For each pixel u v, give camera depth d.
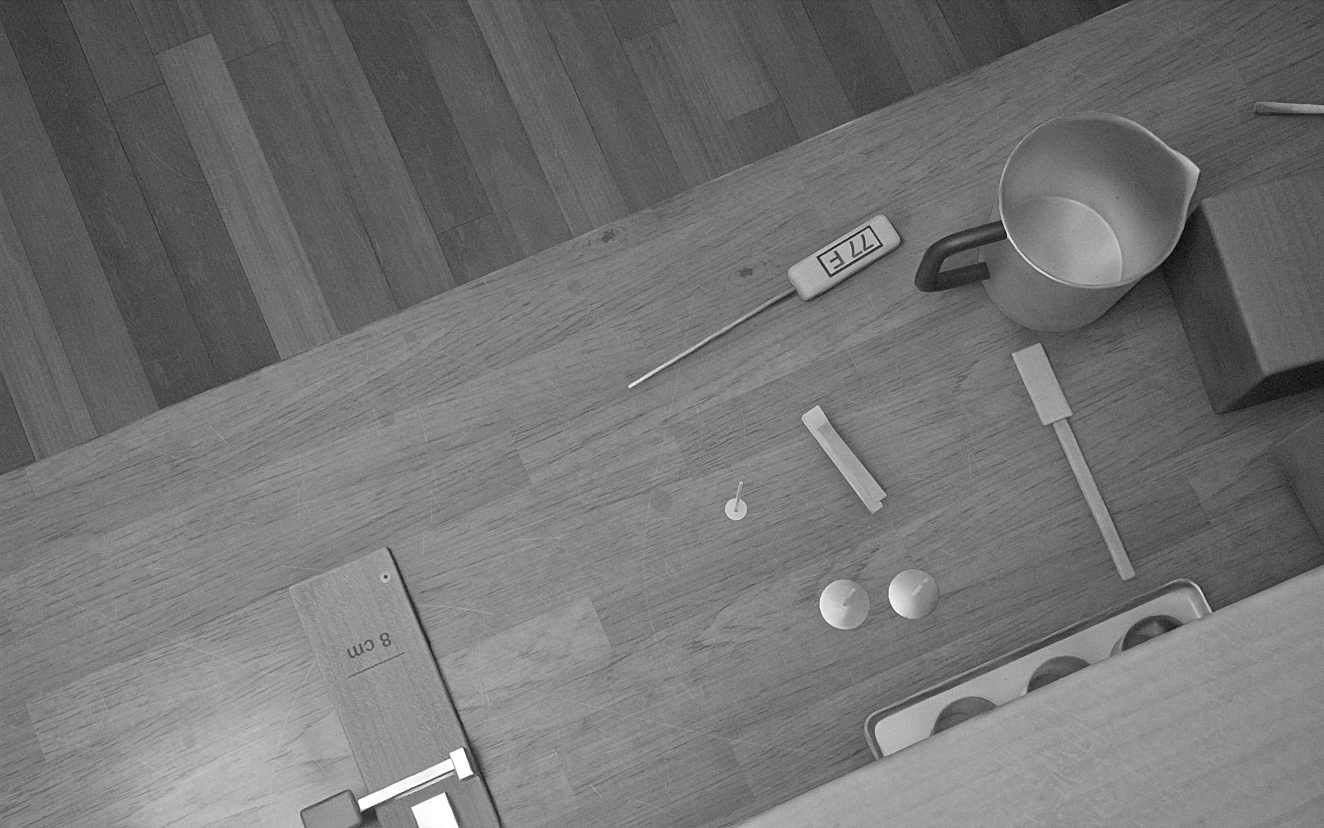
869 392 1.296
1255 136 1.333
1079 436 1.288
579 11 2.330
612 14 2.329
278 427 1.295
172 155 2.294
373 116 2.303
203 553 1.276
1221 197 1.206
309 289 2.256
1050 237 1.316
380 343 1.307
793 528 1.276
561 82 2.311
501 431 1.292
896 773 0.492
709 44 2.319
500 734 1.248
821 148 1.335
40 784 1.244
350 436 1.293
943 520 1.276
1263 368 1.183
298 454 1.290
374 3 2.335
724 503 1.280
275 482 1.286
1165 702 0.495
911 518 1.277
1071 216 1.319
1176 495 1.278
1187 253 1.254
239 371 2.235
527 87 2.309
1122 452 1.285
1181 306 1.292
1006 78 1.345
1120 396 1.294
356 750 1.233
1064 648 1.255
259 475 1.287
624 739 1.246
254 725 1.251
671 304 1.311
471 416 1.295
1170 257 1.287
